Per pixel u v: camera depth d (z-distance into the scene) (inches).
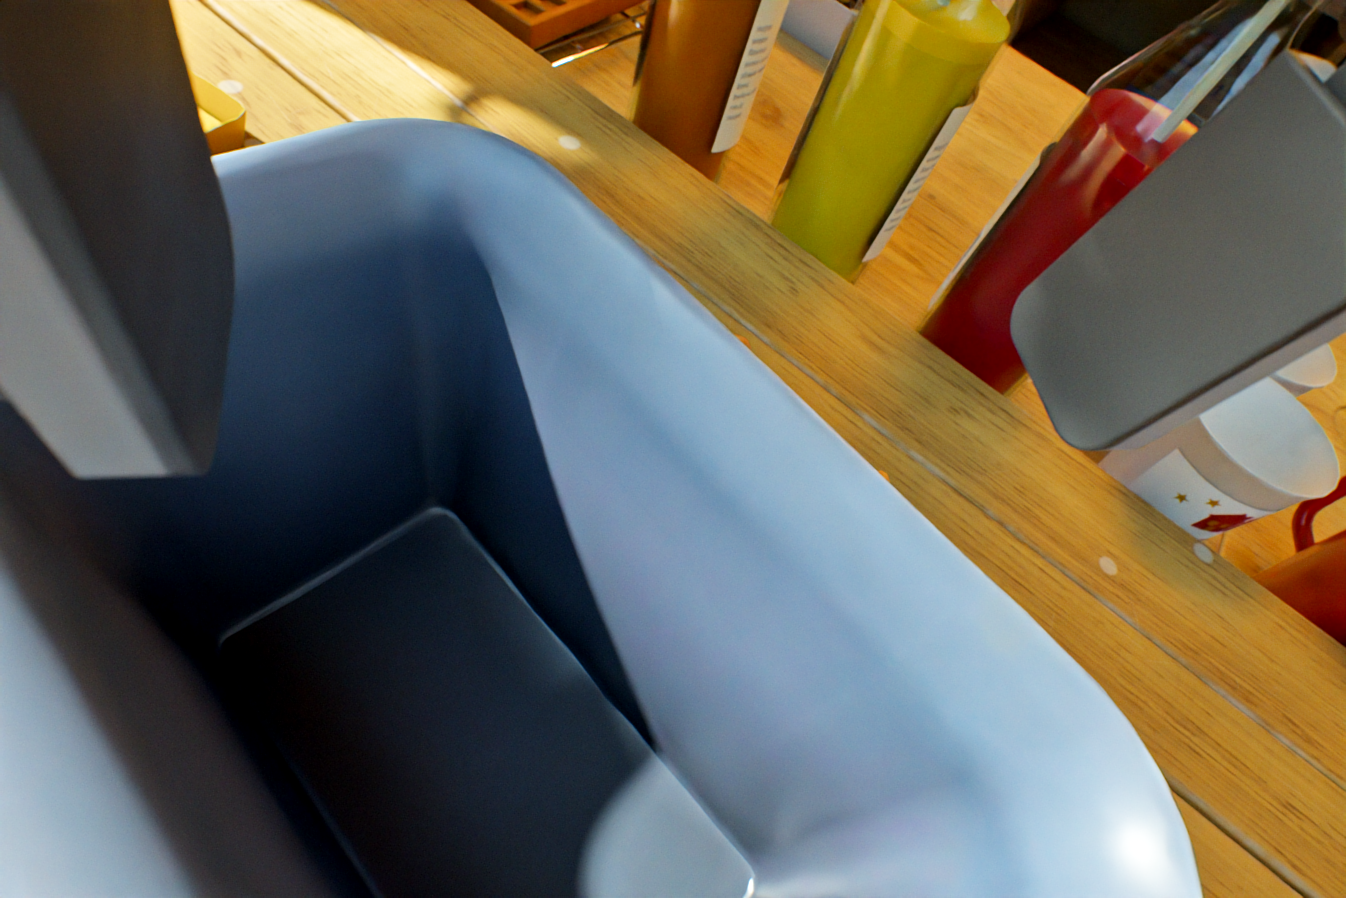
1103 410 3.16
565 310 6.52
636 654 8.12
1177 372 2.86
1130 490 14.37
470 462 9.13
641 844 8.49
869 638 5.61
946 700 5.36
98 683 4.14
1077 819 4.86
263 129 13.49
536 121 15.82
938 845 5.85
